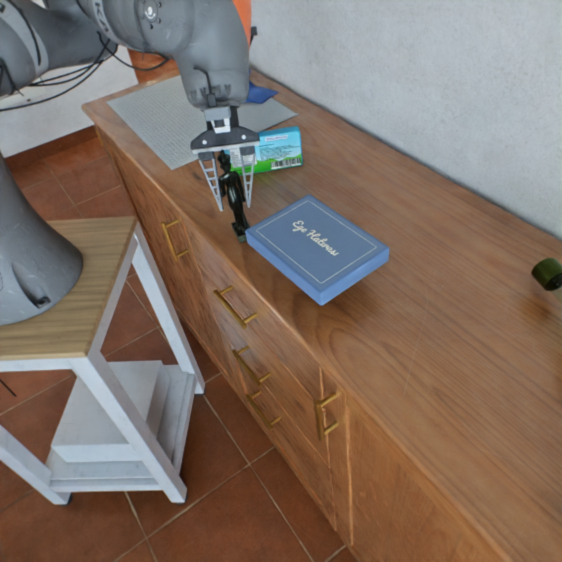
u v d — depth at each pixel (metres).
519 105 0.741
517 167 0.796
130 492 1.451
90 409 1.362
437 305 0.712
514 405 0.598
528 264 0.747
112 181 2.577
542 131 0.731
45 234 0.947
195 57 0.719
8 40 0.817
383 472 0.734
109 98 1.287
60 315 0.941
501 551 0.498
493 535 0.508
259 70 1.328
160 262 1.593
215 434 1.544
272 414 1.248
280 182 0.958
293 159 0.976
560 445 0.561
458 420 0.592
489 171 0.845
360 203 0.888
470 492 0.537
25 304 0.929
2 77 0.820
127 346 1.820
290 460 1.330
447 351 0.658
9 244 0.878
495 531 0.510
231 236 0.865
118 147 1.128
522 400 0.601
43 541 1.389
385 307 0.720
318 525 1.335
